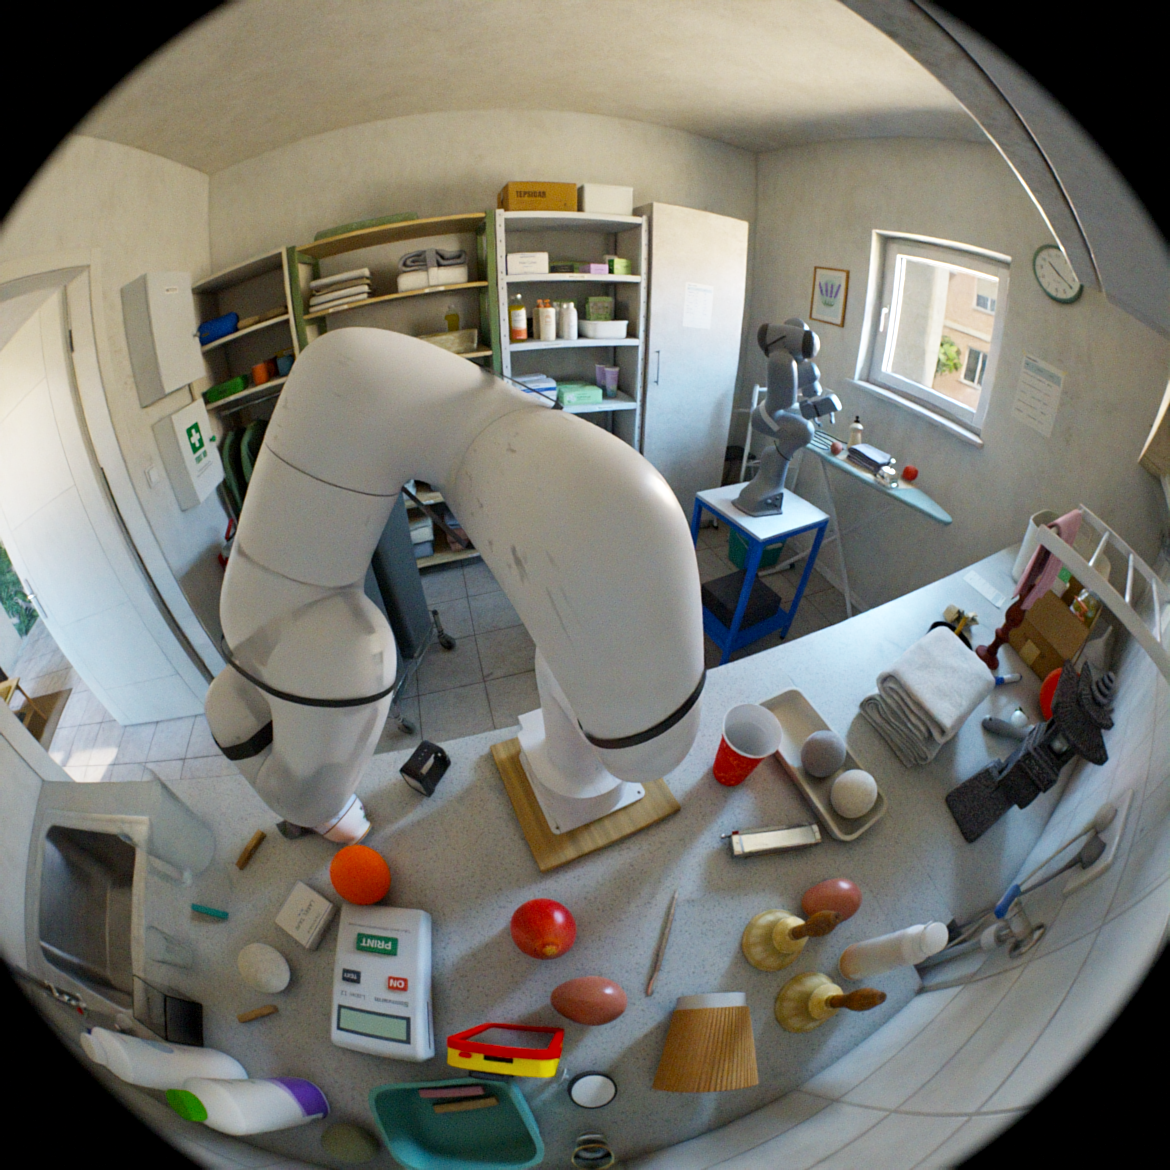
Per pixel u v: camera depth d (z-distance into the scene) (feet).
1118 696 1.155
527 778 1.747
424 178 4.501
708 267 5.514
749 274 7.142
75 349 1.624
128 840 1.163
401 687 5.198
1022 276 2.117
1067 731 0.836
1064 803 1.067
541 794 1.589
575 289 6.633
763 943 1.092
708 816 1.623
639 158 5.101
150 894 0.952
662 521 0.481
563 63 2.547
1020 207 1.436
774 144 4.496
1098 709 0.727
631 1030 0.938
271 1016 0.754
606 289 6.775
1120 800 0.460
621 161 5.098
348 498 0.547
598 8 1.247
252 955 0.837
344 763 0.654
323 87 1.856
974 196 2.022
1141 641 0.514
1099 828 0.492
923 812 1.452
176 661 4.340
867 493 6.346
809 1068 0.674
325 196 4.069
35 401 1.462
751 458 8.821
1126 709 0.902
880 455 4.979
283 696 0.541
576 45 2.077
